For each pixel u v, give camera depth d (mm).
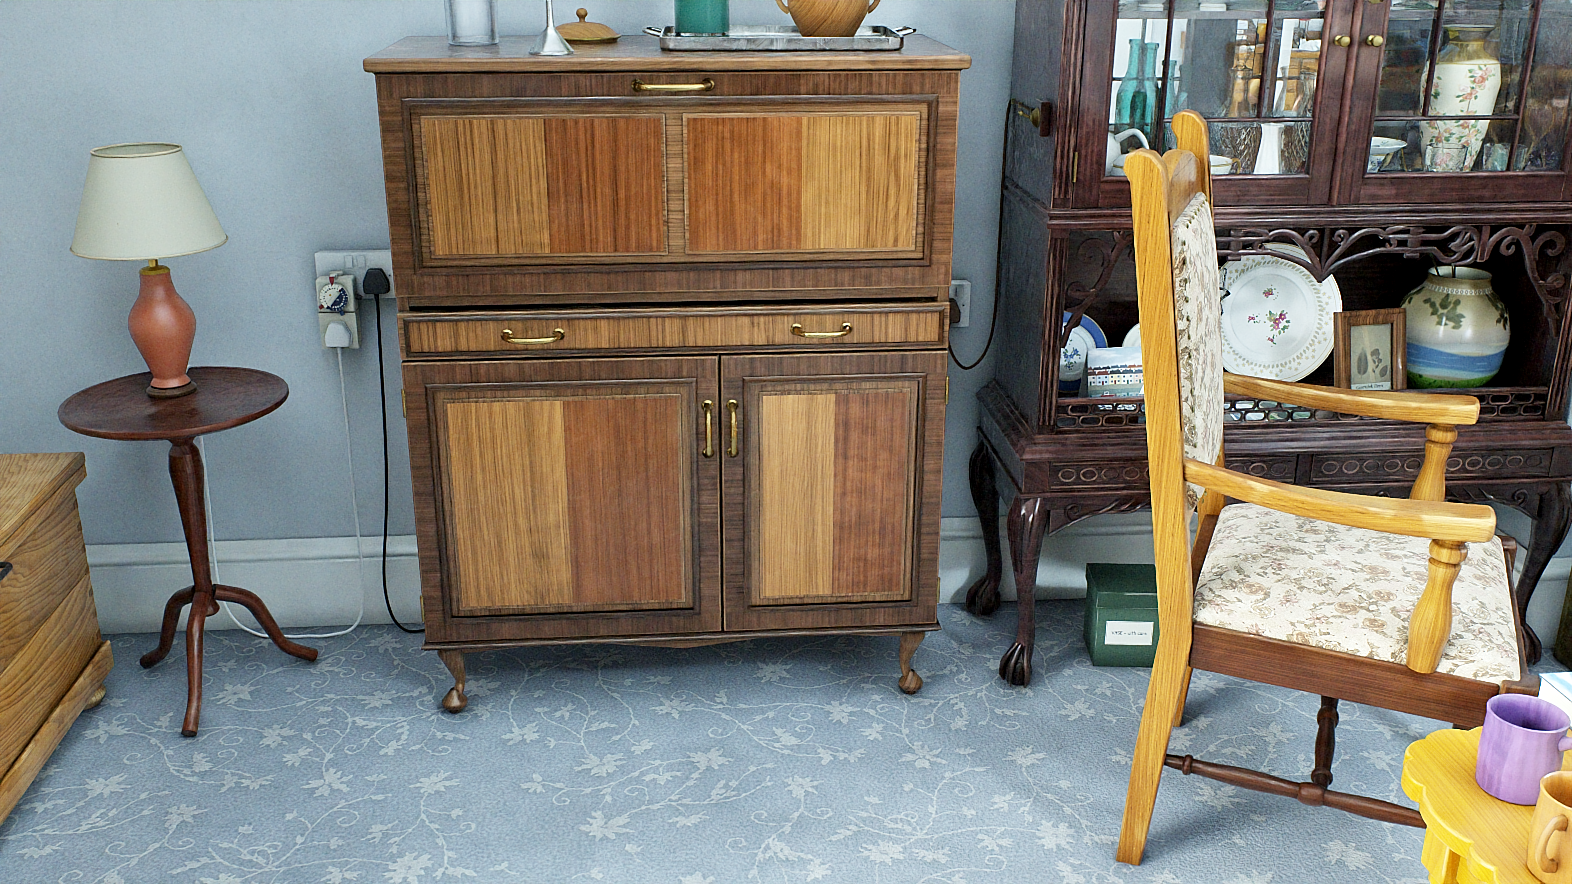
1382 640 2020
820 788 2470
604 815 2395
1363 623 2046
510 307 2696
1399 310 2766
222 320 2812
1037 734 2635
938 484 2573
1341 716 2697
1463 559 1918
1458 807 1554
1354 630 2040
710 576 2595
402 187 2316
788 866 2268
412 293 2375
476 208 2333
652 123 2312
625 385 2453
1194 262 2074
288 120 2696
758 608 2617
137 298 2548
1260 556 2219
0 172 2683
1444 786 1592
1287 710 2717
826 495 2556
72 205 2714
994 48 2764
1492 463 2716
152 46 2632
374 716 2686
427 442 2464
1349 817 2396
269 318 2819
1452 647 1991
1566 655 2861
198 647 2637
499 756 2561
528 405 2453
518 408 2453
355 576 2993
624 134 2314
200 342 2823
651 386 2458
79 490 2903
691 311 2427
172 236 2439
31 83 2635
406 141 2288
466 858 2285
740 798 2442
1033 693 2773
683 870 2258
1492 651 1983
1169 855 2298
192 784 2476
